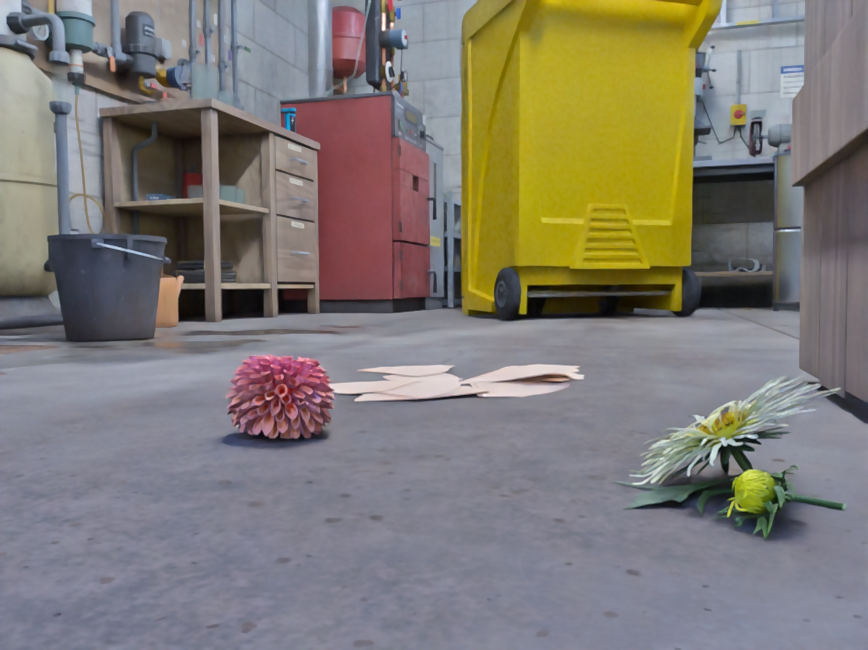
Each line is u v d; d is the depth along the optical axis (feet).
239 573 1.089
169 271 11.135
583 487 1.542
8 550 1.194
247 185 11.011
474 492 1.511
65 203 7.084
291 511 1.391
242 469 1.719
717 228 14.745
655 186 9.757
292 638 0.885
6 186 6.846
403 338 6.181
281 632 0.901
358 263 12.485
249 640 0.881
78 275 5.979
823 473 1.641
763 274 13.193
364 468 1.720
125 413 2.516
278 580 1.062
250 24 13.585
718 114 14.639
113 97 10.197
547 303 10.996
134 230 10.270
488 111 9.863
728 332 6.638
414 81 16.383
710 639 0.874
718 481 1.487
